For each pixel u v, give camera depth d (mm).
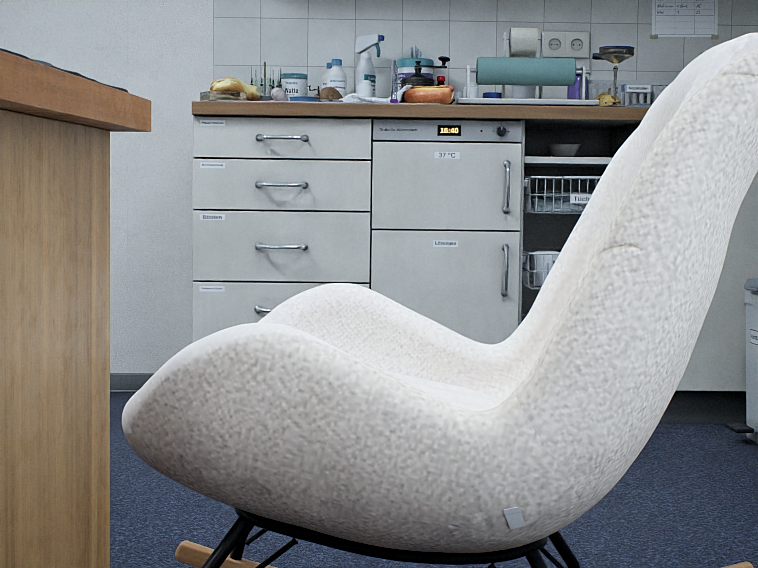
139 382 4490
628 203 1538
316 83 4439
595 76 4454
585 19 4441
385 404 1549
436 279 3917
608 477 1640
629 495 3052
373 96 4351
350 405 1551
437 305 3922
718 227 1599
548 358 1549
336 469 1577
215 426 1584
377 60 4437
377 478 1571
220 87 4025
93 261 1223
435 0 4428
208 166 3883
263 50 4428
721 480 3225
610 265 1532
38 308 1050
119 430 3788
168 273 4479
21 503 1013
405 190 3899
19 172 996
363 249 3908
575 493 1607
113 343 4491
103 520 1276
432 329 2259
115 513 2822
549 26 4441
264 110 3854
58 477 1116
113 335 4489
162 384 1599
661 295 1552
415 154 3892
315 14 4424
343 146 3887
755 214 3922
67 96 1009
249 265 3905
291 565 2448
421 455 1554
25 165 1011
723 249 1660
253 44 4426
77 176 1162
